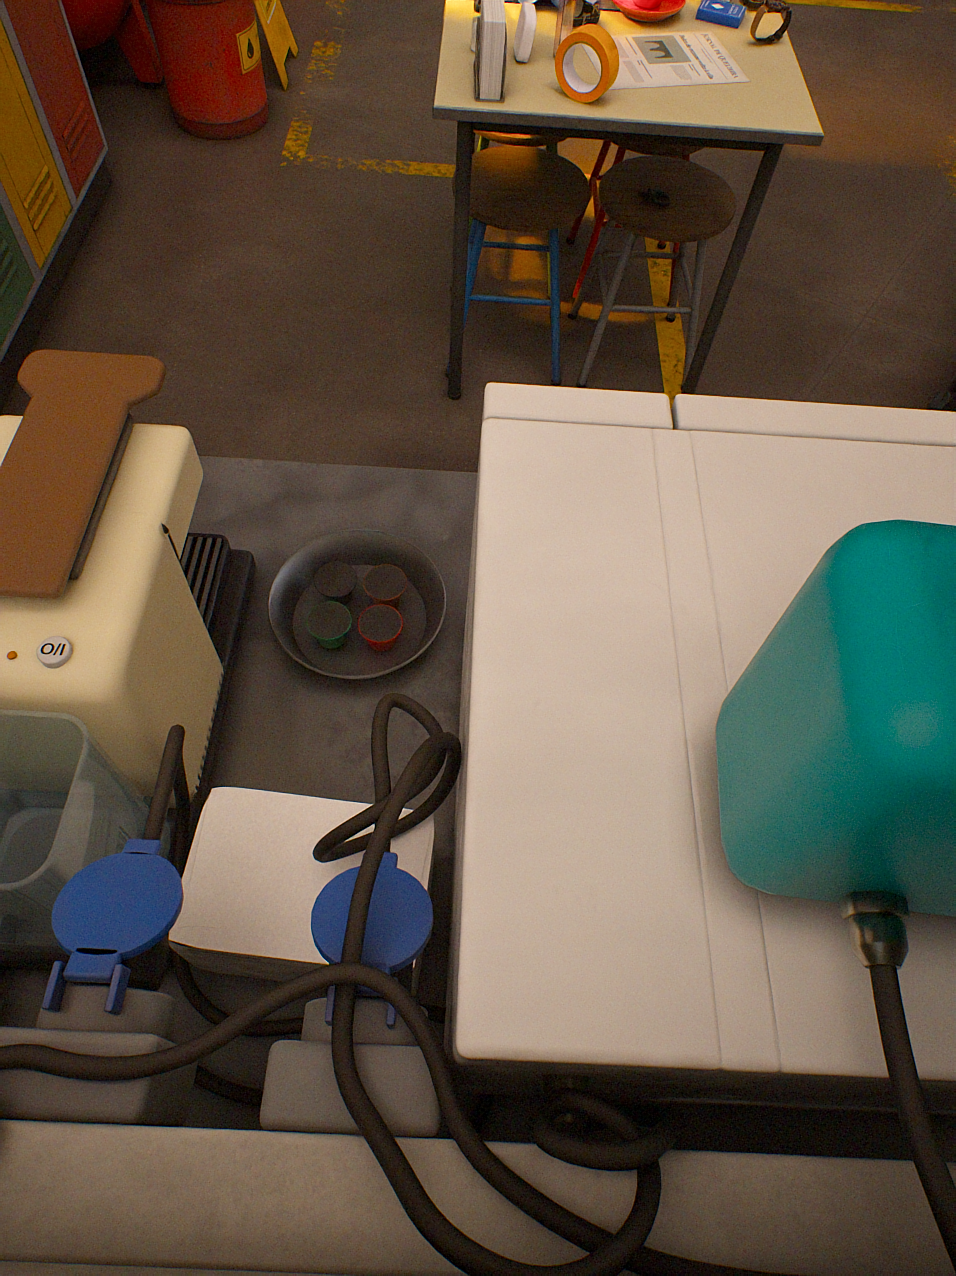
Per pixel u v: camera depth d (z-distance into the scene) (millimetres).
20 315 2062
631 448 460
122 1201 310
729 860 311
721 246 2551
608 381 2202
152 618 479
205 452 2000
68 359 528
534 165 1922
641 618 400
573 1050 299
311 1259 303
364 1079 339
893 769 213
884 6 3534
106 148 2483
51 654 432
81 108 2308
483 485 441
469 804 348
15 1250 301
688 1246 311
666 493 443
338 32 3173
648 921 324
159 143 2706
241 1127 510
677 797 352
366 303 2325
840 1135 523
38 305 2182
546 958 315
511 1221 312
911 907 297
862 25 3426
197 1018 541
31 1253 301
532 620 396
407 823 510
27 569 441
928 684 209
